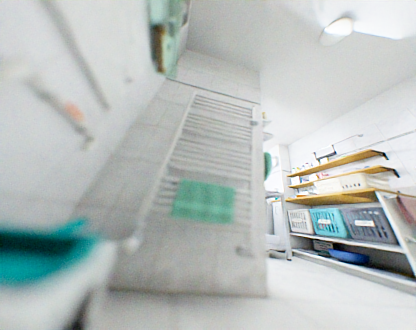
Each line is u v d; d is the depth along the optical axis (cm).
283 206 164.2
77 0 32.1
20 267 19.5
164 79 115.7
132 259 54.5
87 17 35.6
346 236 124.5
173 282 53.8
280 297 59.9
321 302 60.5
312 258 145.5
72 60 37.1
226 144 95.3
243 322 41.4
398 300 74.7
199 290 54.3
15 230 24.0
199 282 55.5
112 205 62.2
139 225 52.9
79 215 57.7
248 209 67.2
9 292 14.4
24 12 25.7
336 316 51.3
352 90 171.8
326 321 47.5
